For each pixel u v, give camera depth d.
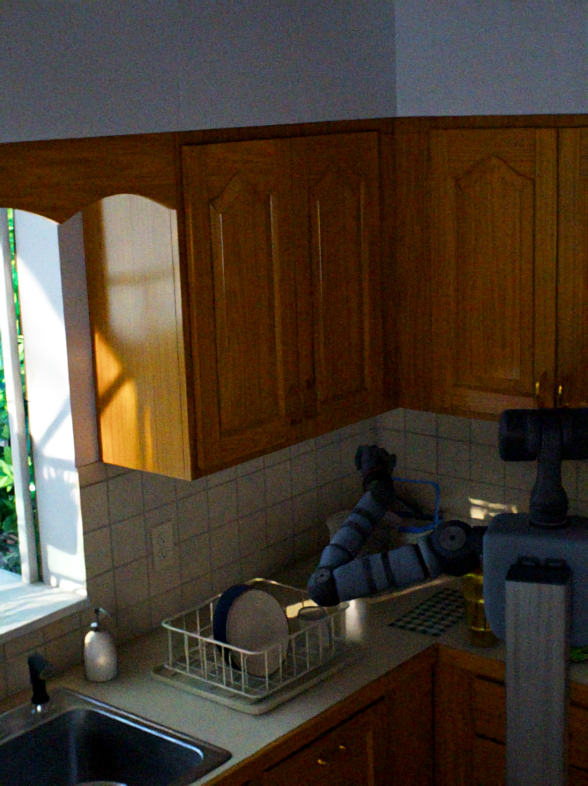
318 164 3.039
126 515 3.127
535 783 2.476
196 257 2.759
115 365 2.942
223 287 2.841
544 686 2.427
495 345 3.200
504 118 3.085
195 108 2.694
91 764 2.852
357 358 3.247
